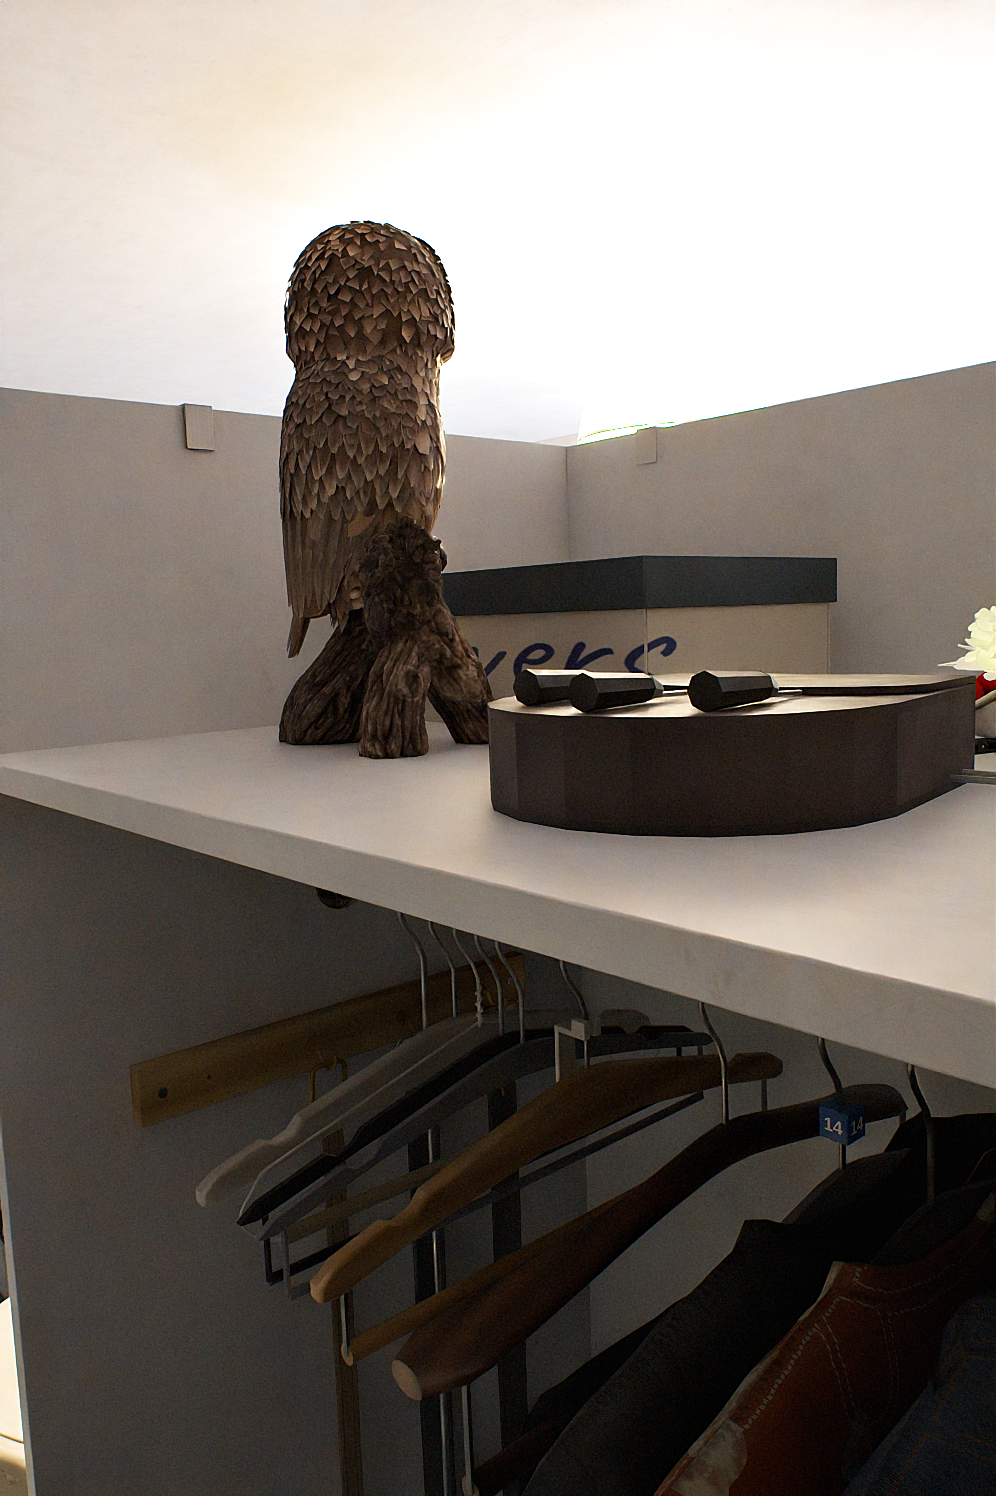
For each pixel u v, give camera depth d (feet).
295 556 2.140
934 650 2.638
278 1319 2.989
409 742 2.090
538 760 1.354
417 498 2.108
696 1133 3.370
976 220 6.160
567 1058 2.398
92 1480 2.670
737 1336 1.645
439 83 4.365
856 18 3.995
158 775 1.961
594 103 4.584
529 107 4.599
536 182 5.395
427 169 5.192
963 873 1.043
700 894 1.001
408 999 3.144
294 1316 3.022
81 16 3.799
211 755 2.240
